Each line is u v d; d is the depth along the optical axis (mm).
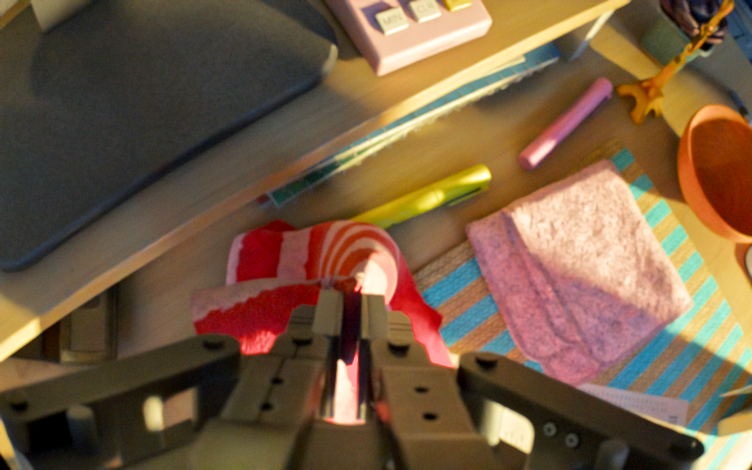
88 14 272
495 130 424
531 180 415
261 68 276
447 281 377
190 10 281
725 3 318
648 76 472
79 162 245
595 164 411
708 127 429
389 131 374
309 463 78
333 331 131
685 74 485
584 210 392
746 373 391
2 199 232
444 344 354
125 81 262
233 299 176
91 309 321
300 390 88
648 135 449
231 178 268
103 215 246
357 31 288
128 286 344
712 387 382
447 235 390
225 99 267
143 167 250
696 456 76
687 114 467
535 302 371
